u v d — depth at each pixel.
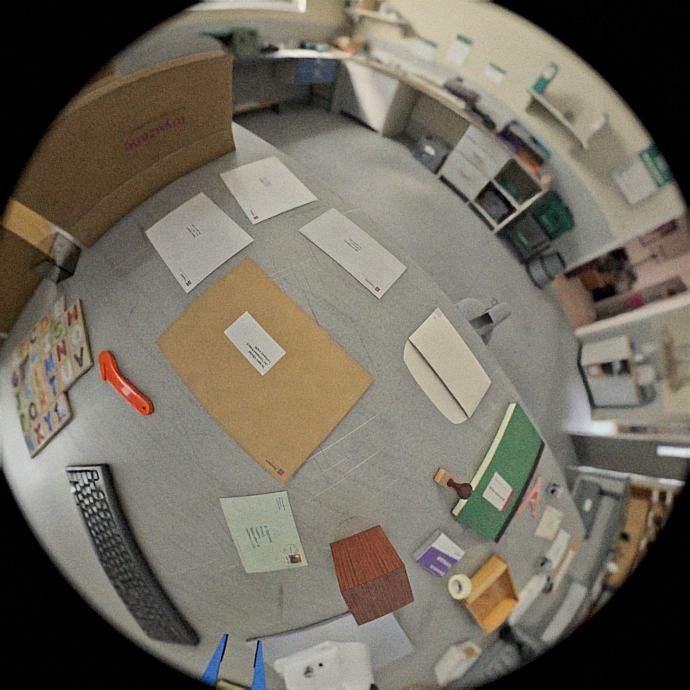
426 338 0.357
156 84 0.110
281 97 1.598
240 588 0.185
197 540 0.195
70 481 0.136
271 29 0.708
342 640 0.172
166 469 0.215
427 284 0.397
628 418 1.228
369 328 0.343
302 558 0.226
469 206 1.840
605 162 0.661
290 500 0.252
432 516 0.290
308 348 0.309
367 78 1.249
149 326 0.255
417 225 1.521
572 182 1.048
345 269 0.359
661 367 0.922
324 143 1.573
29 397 0.131
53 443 0.143
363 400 0.313
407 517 0.282
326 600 0.209
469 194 1.690
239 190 0.348
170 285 0.277
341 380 0.310
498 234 1.883
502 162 1.201
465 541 0.289
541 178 1.067
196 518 0.207
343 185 1.447
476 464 0.334
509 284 1.688
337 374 0.311
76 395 0.185
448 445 0.329
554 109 0.693
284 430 0.272
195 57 0.115
